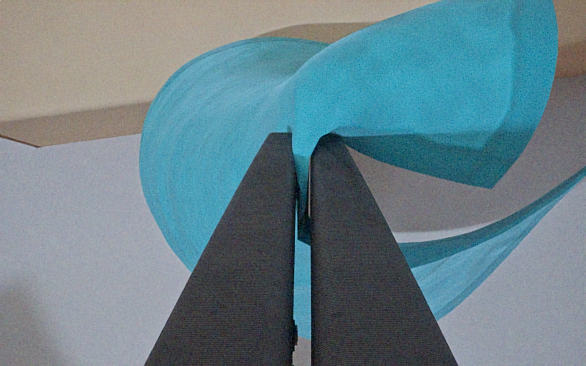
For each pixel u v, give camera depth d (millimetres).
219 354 109
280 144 168
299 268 220
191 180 240
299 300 257
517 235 299
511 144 183
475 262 291
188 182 243
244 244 133
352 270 127
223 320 115
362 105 169
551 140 467
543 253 465
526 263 465
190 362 107
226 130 221
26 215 471
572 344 463
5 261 471
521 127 182
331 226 139
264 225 139
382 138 175
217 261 129
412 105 173
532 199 466
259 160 161
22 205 472
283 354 110
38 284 470
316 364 110
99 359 468
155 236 470
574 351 463
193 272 127
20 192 472
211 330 113
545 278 465
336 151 165
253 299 120
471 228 466
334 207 145
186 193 246
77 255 470
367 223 140
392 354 109
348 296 121
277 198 147
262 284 123
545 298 464
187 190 244
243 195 148
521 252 465
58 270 470
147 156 327
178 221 267
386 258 130
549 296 464
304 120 166
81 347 468
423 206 467
